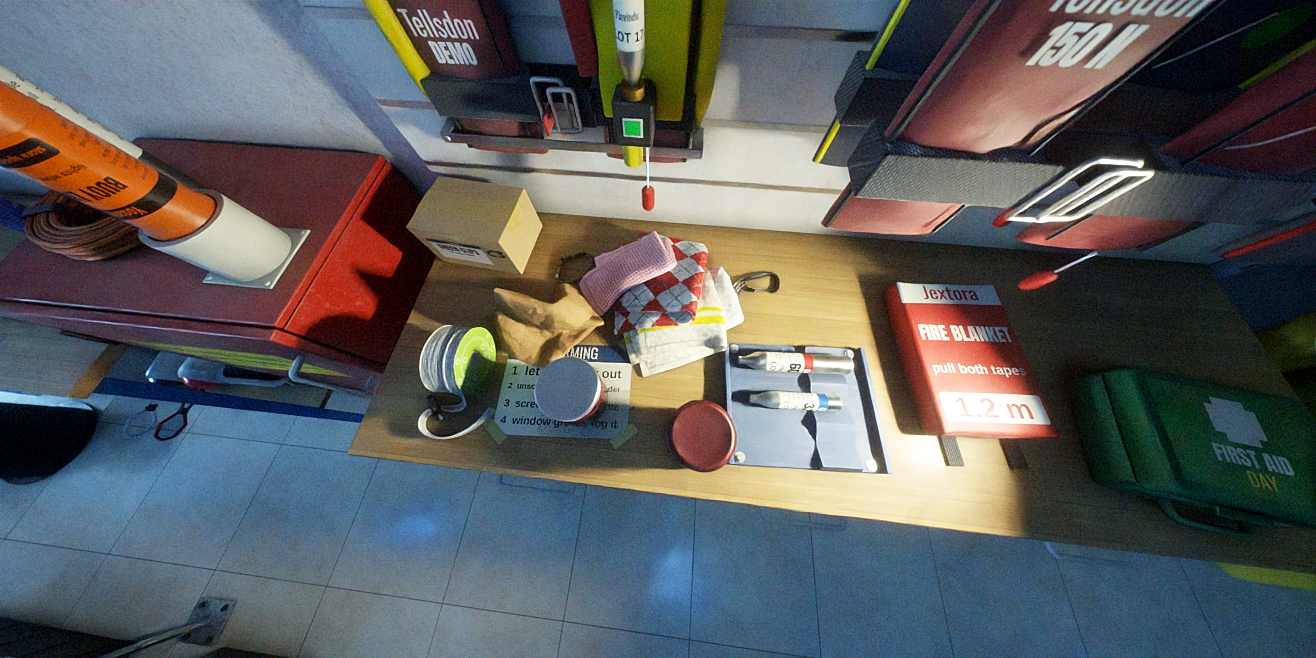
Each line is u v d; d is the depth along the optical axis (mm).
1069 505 421
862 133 343
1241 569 542
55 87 519
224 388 1118
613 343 520
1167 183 245
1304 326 510
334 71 446
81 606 1110
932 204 297
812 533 1172
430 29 328
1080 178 290
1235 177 235
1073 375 490
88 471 1283
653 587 1114
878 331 523
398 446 460
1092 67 190
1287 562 394
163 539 1187
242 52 436
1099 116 296
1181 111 285
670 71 331
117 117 562
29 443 1216
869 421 461
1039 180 254
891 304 522
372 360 585
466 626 1077
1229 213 263
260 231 437
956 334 477
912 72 288
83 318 442
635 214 606
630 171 515
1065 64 188
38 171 296
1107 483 418
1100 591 1095
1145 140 252
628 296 516
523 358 507
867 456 442
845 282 561
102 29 428
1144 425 395
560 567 1139
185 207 376
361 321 551
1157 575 1111
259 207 512
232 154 562
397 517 1207
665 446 456
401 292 628
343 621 1086
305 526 1199
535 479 1254
